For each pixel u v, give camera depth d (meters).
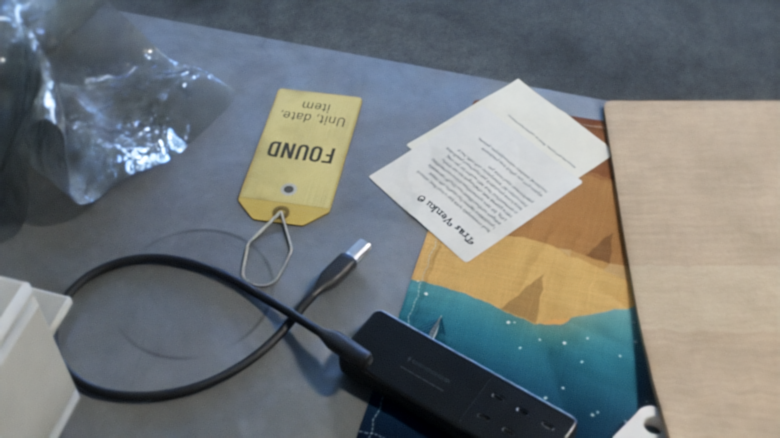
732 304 0.632
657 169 0.703
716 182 0.695
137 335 0.632
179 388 0.602
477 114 0.743
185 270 0.663
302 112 0.749
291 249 0.670
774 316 0.626
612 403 0.596
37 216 0.693
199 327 0.635
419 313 0.637
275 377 0.612
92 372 0.616
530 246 0.669
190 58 0.789
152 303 0.647
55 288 0.656
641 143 0.718
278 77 0.774
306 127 0.739
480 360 0.616
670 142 0.718
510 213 0.685
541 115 0.742
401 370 0.593
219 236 0.680
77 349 0.627
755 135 0.721
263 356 0.621
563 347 0.620
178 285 0.655
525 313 0.636
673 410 0.576
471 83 0.767
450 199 0.694
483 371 0.592
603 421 0.589
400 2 2.252
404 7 2.241
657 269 0.650
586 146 0.722
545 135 0.730
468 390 0.584
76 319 0.640
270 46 0.796
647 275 0.647
